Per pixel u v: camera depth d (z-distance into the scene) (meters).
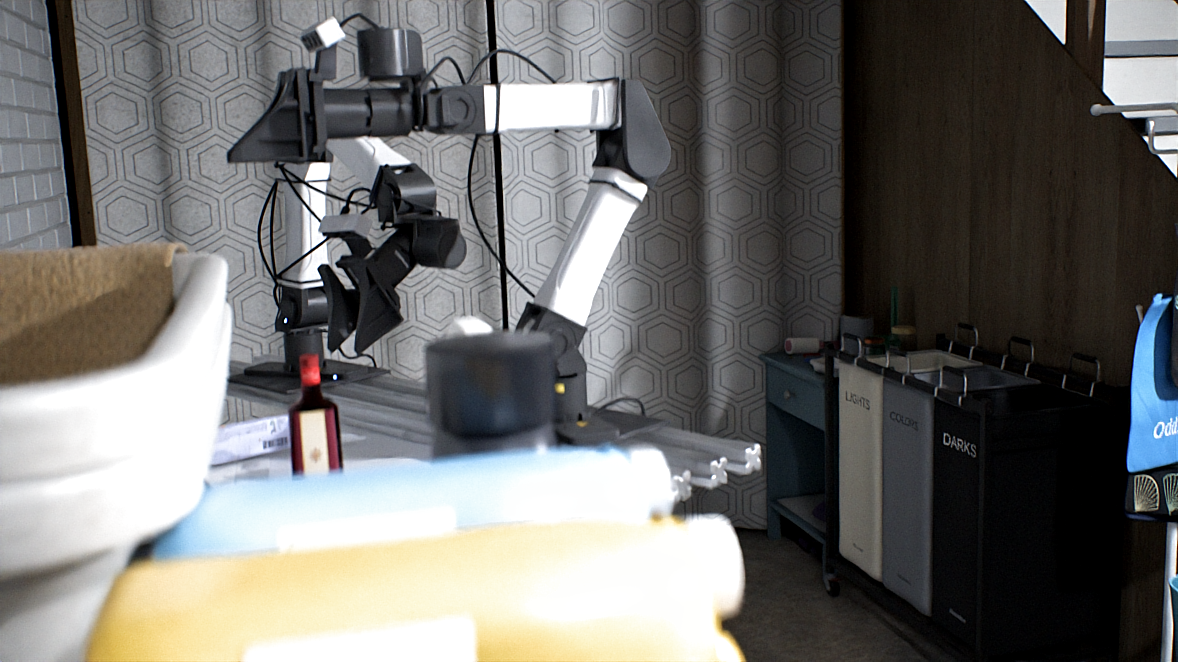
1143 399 2.155
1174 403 2.195
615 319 3.828
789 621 3.339
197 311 0.738
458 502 0.630
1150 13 3.373
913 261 3.702
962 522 2.830
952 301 3.505
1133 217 2.738
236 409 3.537
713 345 3.951
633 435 1.470
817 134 3.915
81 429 0.525
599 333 3.777
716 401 3.985
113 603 0.488
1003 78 3.177
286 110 1.300
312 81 1.288
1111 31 3.349
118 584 0.510
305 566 0.518
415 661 0.476
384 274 1.626
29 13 3.040
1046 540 2.779
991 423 2.658
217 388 0.727
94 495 0.530
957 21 3.365
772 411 3.937
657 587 0.508
